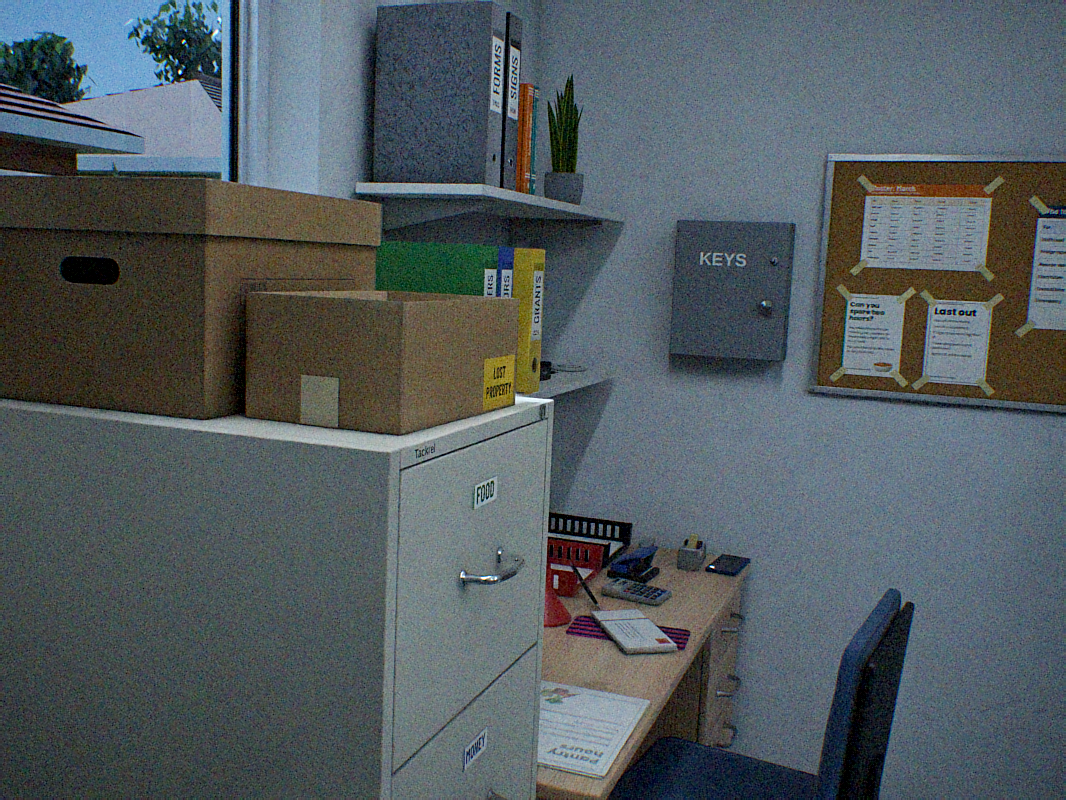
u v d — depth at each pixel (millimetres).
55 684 1178
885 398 2695
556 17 2907
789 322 2763
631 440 2956
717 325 2741
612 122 2880
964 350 2599
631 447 2958
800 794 2079
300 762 1066
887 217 2632
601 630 2215
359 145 2075
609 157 2894
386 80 2021
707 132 2789
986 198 2546
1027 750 2659
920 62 2583
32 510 1163
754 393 2816
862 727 1716
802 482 2795
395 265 2053
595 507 3016
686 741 2322
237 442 1053
